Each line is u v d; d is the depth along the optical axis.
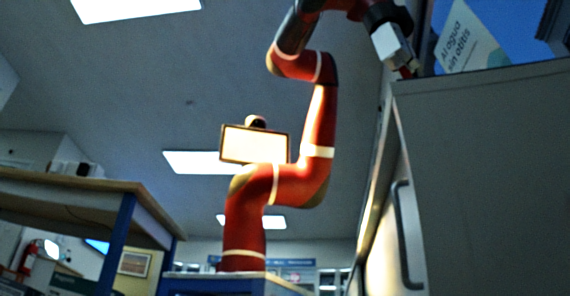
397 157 0.542
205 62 3.450
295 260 5.841
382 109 3.064
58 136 4.853
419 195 0.338
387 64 0.665
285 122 3.880
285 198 1.029
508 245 0.258
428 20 2.238
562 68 0.374
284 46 1.018
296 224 5.844
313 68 1.129
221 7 2.994
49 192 1.473
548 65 0.387
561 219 0.246
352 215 5.352
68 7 3.272
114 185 1.374
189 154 4.584
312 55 1.142
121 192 1.394
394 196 0.412
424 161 0.365
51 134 4.917
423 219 0.317
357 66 3.179
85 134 4.796
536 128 0.334
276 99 3.645
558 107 0.339
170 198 5.785
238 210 1.026
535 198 0.278
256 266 0.911
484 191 0.311
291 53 1.043
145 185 5.588
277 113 3.795
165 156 4.723
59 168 1.539
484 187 0.314
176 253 6.789
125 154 4.969
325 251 6.035
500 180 0.312
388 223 0.601
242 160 1.212
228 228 1.012
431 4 1.957
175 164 4.836
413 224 0.423
